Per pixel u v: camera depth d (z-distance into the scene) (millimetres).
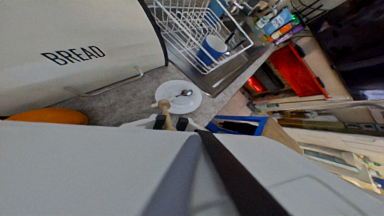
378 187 1784
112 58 161
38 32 102
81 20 118
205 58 290
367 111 1294
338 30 671
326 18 661
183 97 278
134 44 171
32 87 121
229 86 406
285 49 945
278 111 2132
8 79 105
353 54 715
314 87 1075
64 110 137
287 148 69
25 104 129
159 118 80
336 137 1510
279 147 67
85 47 131
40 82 122
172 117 252
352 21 613
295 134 2077
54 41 111
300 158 58
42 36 104
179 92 277
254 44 813
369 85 793
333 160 2207
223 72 419
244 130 909
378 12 545
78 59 133
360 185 1902
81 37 124
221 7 385
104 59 154
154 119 75
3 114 123
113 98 204
